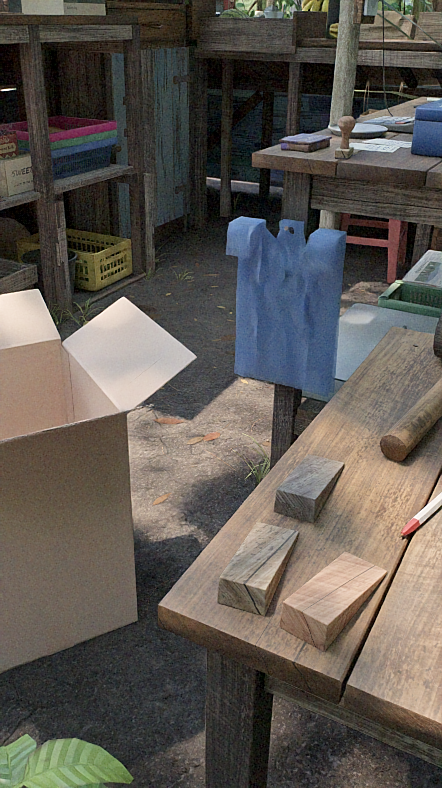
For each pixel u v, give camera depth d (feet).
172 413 6.652
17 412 4.573
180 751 3.604
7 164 7.637
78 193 10.385
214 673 1.898
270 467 5.475
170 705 3.843
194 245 11.498
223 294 9.505
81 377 4.275
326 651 1.614
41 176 7.893
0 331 4.430
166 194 11.271
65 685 3.946
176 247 11.384
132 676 4.007
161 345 3.991
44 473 3.585
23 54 7.351
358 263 10.769
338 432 2.465
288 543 1.900
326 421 2.531
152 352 3.984
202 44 10.944
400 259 10.893
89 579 4.030
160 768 3.521
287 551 1.859
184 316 8.791
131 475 5.749
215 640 1.683
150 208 9.683
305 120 13.782
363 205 4.335
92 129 8.776
